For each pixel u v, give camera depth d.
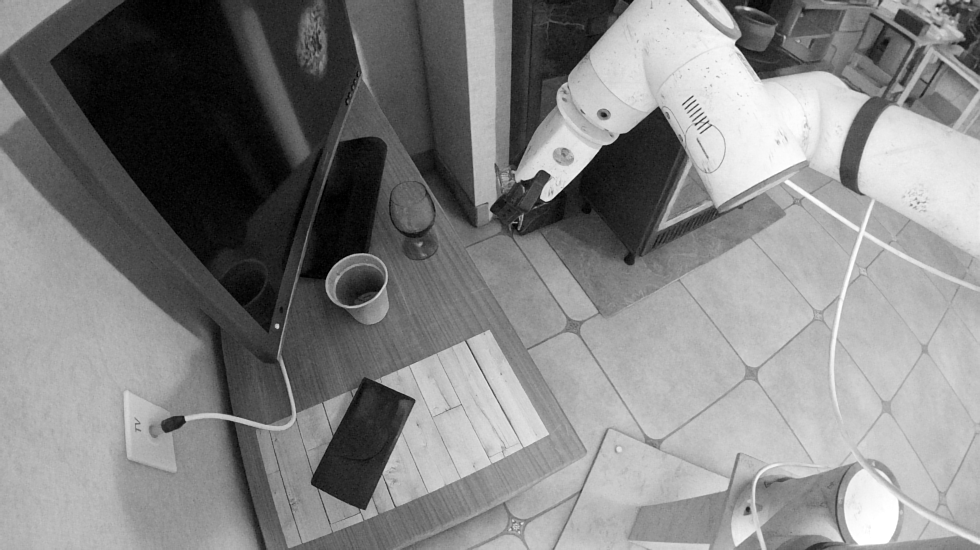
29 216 0.270
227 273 0.407
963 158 0.149
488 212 1.504
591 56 0.315
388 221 0.753
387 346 0.613
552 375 1.211
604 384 1.185
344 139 0.906
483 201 1.454
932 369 1.067
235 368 0.597
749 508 0.466
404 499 0.485
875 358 1.133
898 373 1.086
